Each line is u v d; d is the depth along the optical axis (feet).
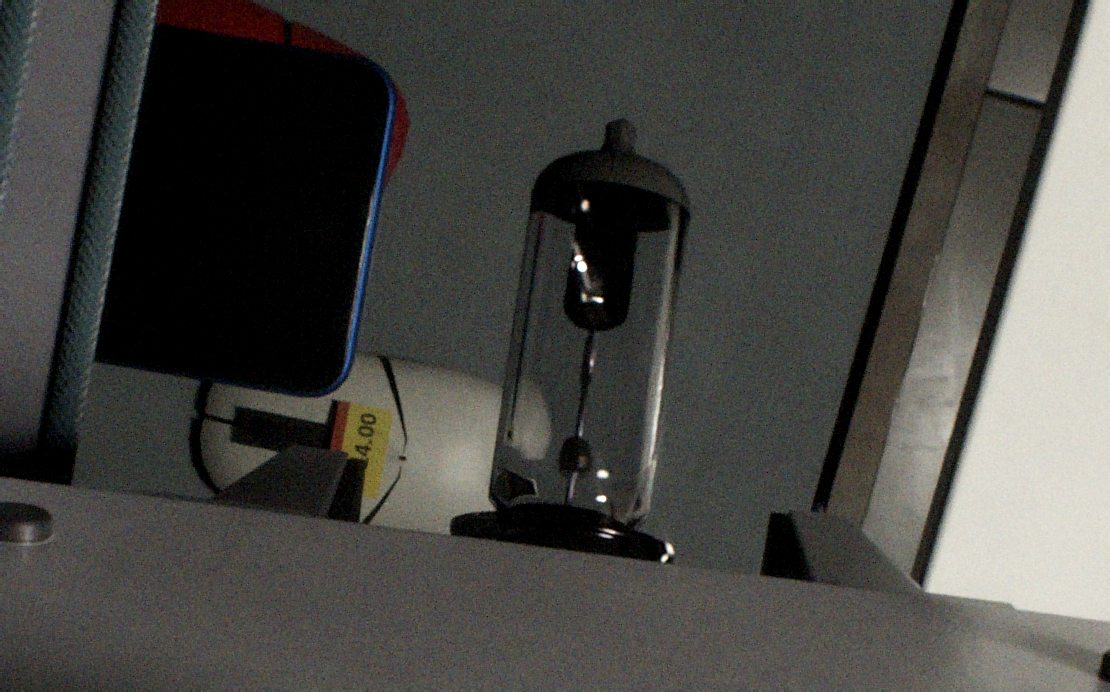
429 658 0.677
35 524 0.728
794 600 0.761
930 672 0.713
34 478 1.038
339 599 0.714
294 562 0.740
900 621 0.753
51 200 1.025
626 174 0.968
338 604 0.710
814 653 0.716
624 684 0.675
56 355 1.032
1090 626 0.770
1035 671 0.724
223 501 0.841
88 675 0.637
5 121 0.922
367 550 0.759
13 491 0.775
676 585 0.761
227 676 0.647
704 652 0.706
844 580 0.887
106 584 0.703
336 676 0.656
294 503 0.900
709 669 0.694
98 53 1.017
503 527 0.948
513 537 0.947
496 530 0.950
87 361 1.031
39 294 1.030
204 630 0.677
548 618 0.719
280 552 0.748
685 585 0.762
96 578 0.707
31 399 1.035
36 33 1.018
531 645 0.696
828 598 0.766
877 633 0.740
